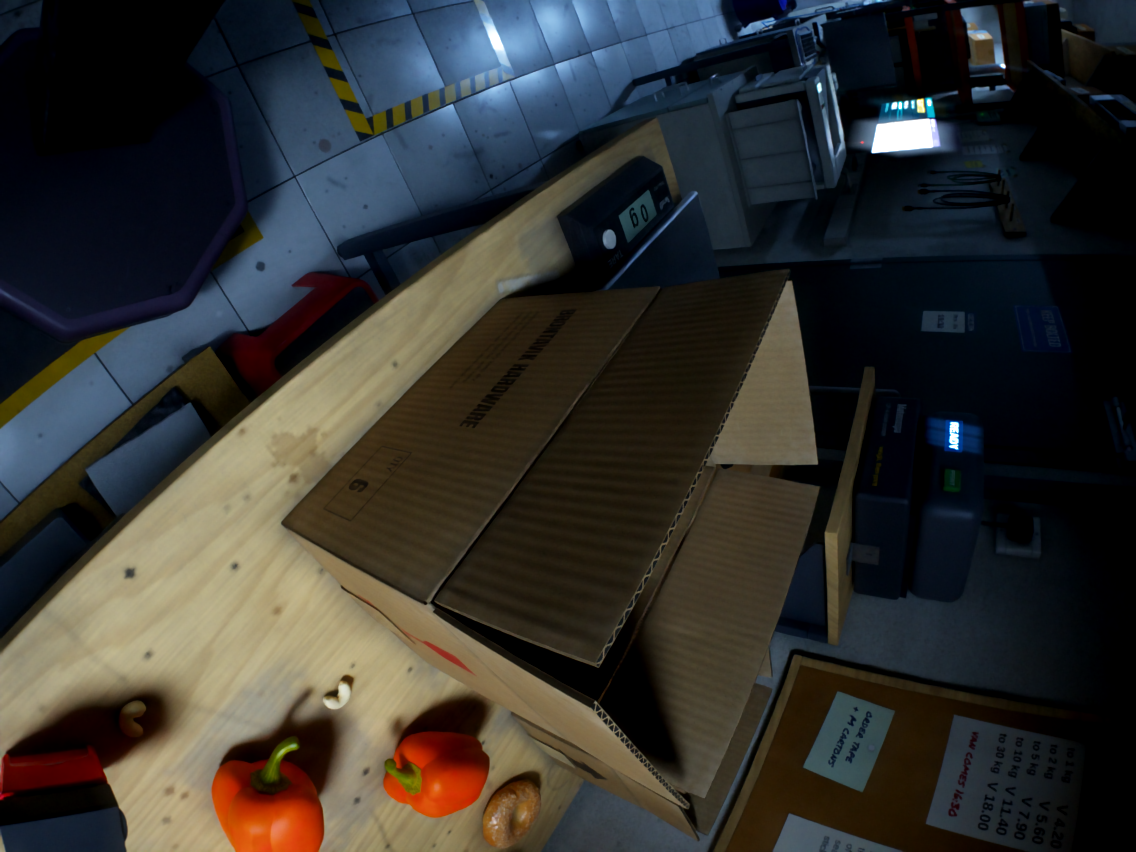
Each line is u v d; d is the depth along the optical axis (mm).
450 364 429
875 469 616
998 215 1452
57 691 223
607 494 240
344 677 384
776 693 686
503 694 322
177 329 987
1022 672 539
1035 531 667
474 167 1606
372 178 1332
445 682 467
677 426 255
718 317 318
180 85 729
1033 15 1882
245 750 315
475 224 963
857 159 2228
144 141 696
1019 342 1001
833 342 1281
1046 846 364
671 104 1714
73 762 209
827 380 1179
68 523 672
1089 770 397
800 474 966
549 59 1847
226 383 941
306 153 1180
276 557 342
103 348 870
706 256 738
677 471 230
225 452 314
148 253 731
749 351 275
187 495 294
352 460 370
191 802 279
